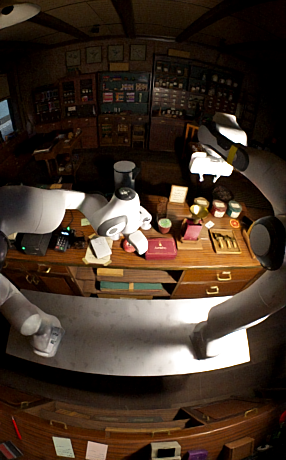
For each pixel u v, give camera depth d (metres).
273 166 0.327
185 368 0.682
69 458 0.333
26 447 0.313
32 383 1.158
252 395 1.111
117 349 0.737
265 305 0.367
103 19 1.260
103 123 3.709
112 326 0.809
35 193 0.352
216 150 0.473
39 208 0.353
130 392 1.232
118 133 3.936
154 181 3.244
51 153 2.103
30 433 0.389
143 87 3.250
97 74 2.950
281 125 3.510
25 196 0.328
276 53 1.220
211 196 3.053
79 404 1.106
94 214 0.569
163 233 1.208
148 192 3.014
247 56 2.158
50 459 0.299
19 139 3.180
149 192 3.015
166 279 1.281
